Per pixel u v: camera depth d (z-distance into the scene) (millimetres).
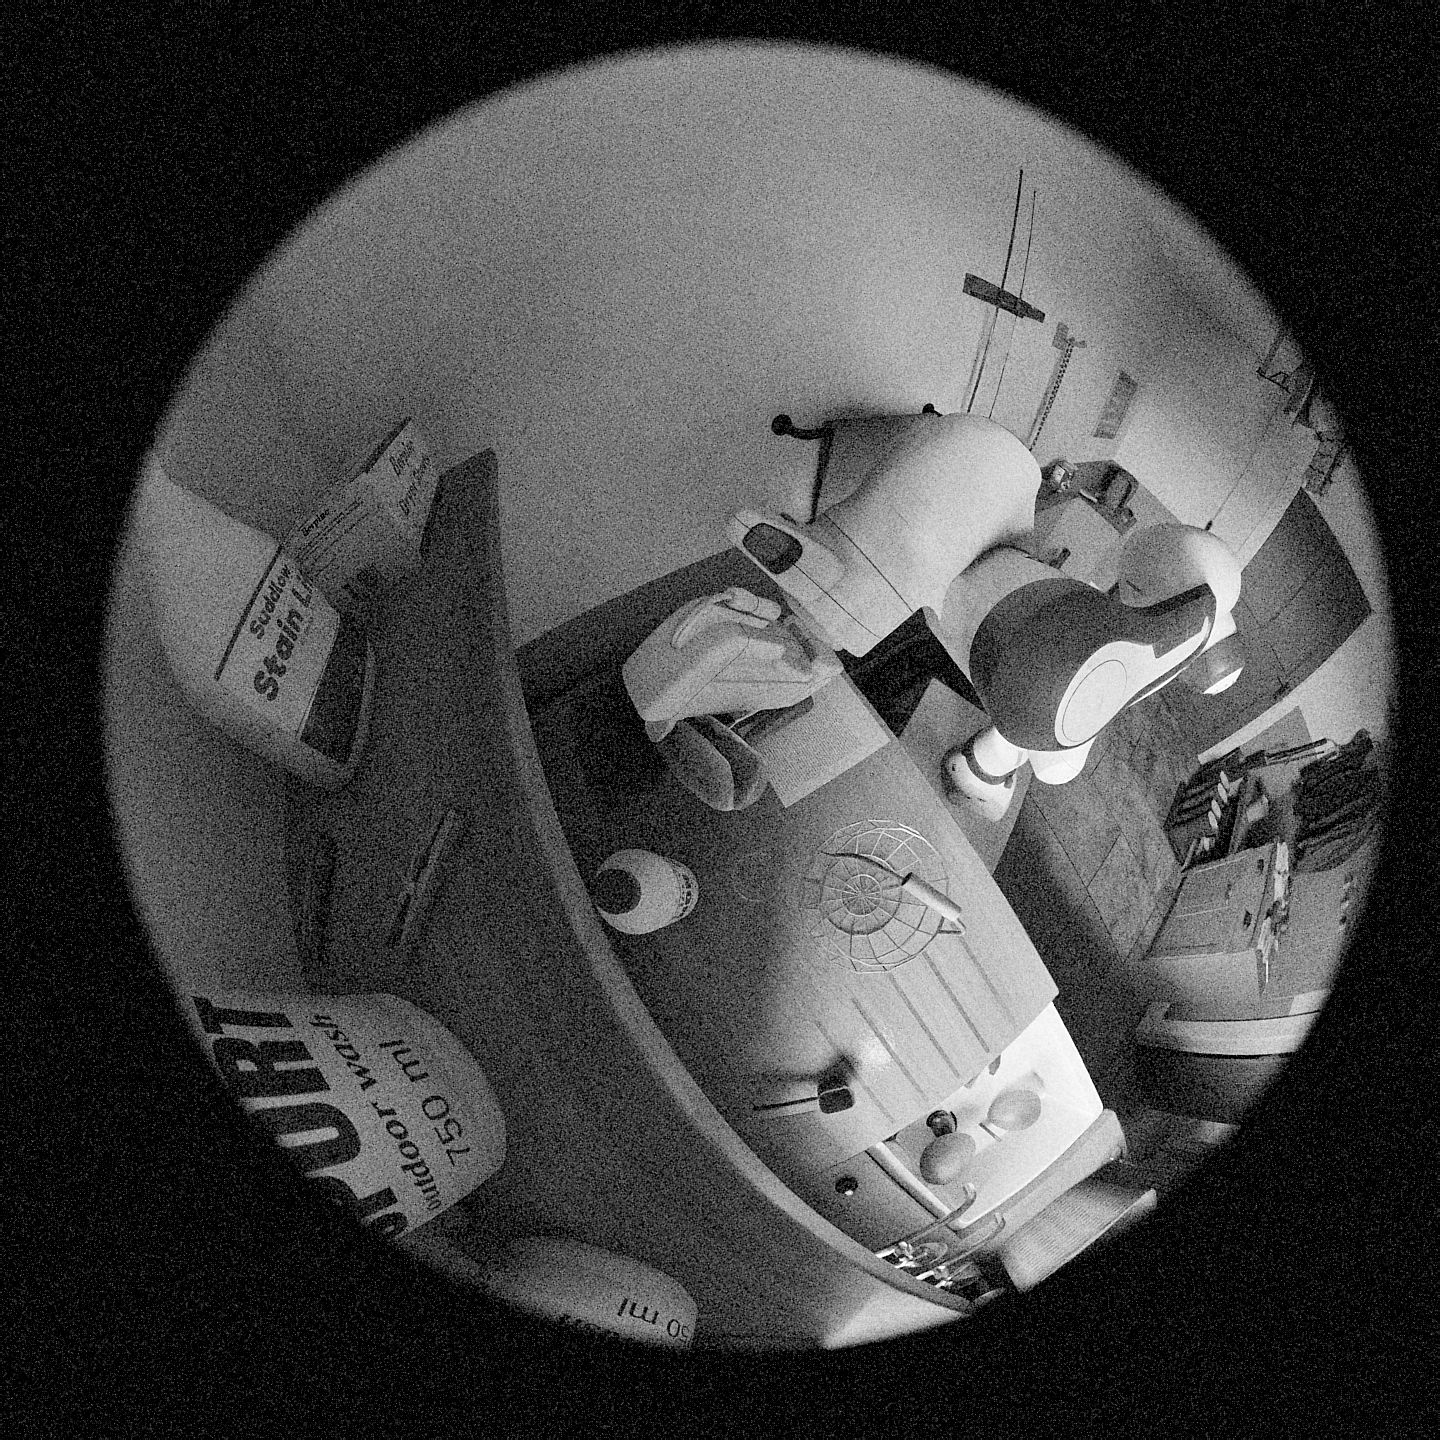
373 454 135
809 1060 409
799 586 204
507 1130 53
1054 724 141
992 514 167
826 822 607
